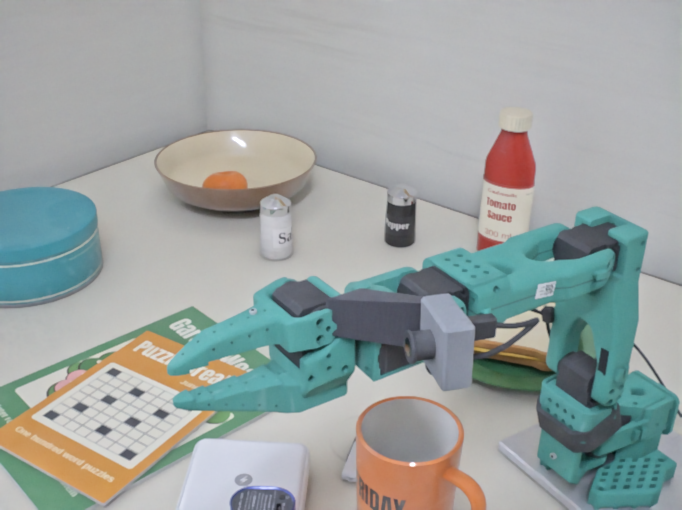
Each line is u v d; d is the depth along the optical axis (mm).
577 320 630
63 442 755
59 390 821
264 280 1029
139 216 1179
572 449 654
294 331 442
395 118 1258
